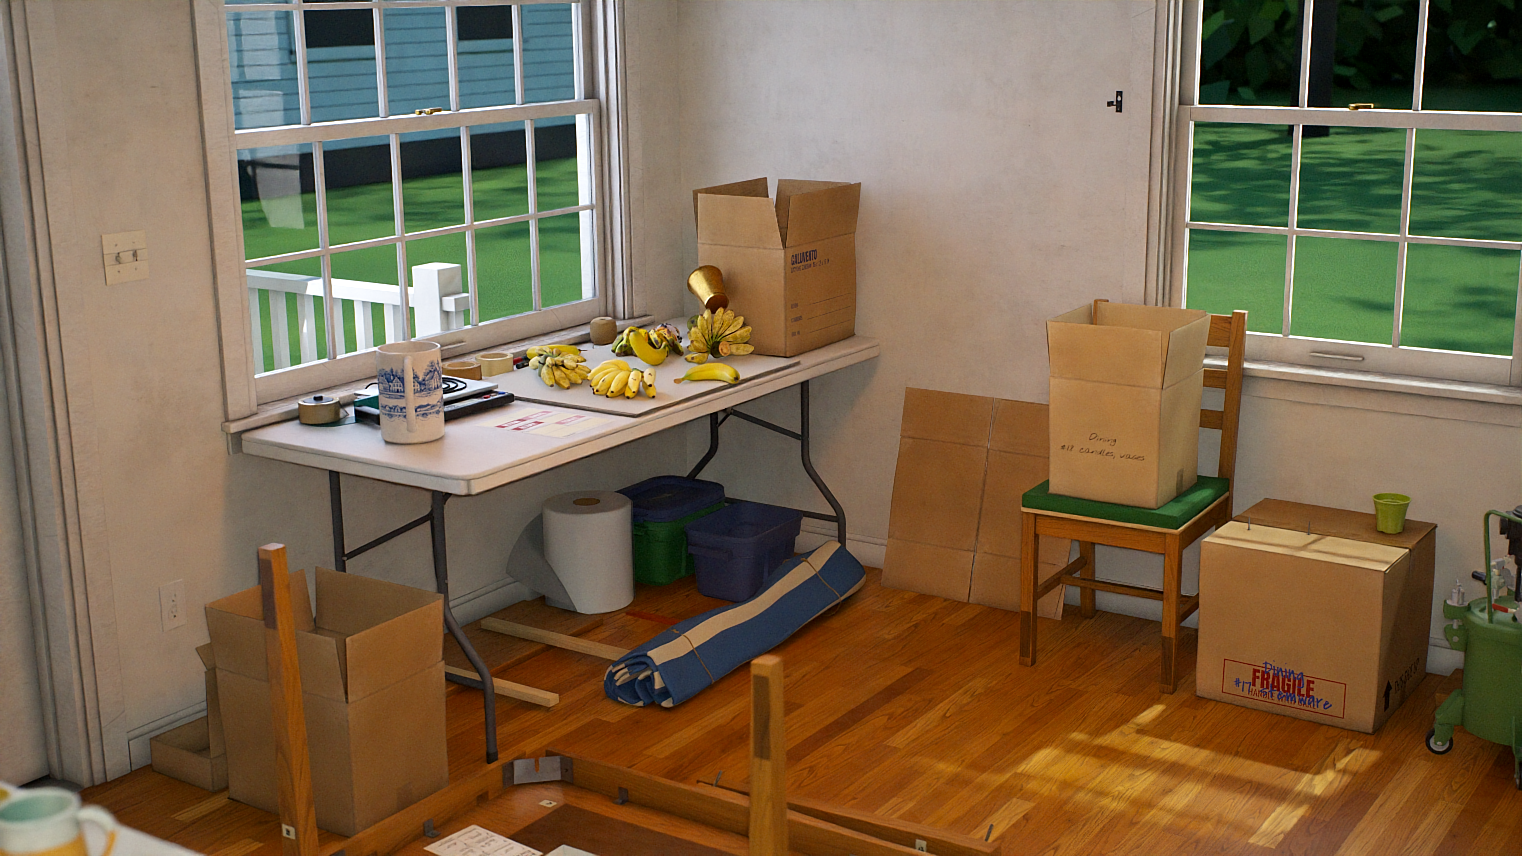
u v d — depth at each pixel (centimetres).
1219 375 489.5
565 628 513.6
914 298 545.0
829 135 550.0
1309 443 486.7
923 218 537.8
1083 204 508.8
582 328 553.9
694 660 473.1
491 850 383.1
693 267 588.2
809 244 522.7
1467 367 465.5
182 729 435.0
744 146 567.8
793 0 547.4
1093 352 460.2
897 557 550.9
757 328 522.6
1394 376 474.2
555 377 480.7
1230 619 456.2
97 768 421.6
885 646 503.5
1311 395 482.4
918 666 488.6
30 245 392.0
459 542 517.1
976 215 528.0
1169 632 463.8
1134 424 459.5
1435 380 468.9
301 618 427.9
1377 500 458.2
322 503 471.5
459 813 399.0
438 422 431.0
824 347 536.1
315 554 471.6
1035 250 519.8
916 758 431.0
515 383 487.7
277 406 456.0
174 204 421.8
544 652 502.2
